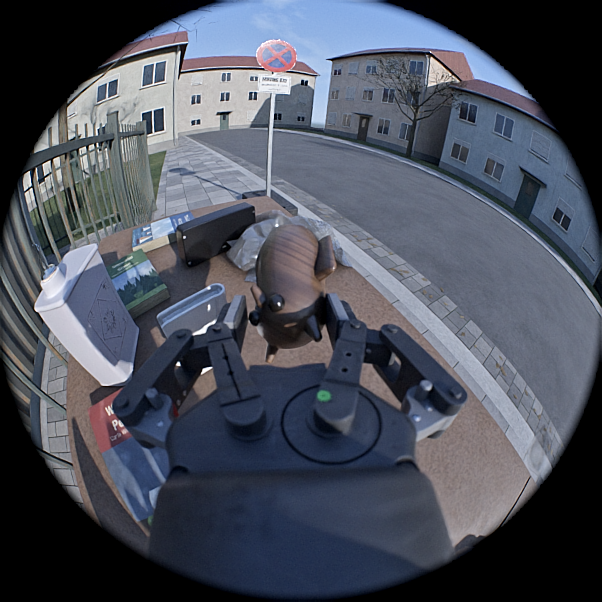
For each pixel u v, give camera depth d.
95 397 0.198
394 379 0.102
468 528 0.100
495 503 0.114
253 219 0.459
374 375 0.280
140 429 0.058
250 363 0.281
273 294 0.144
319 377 0.082
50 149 0.178
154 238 0.442
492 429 0.205
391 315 0.362
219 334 0.104
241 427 0.054
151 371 0.077
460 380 0.272
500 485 0.133
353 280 0.420
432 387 0.073
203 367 0.107
